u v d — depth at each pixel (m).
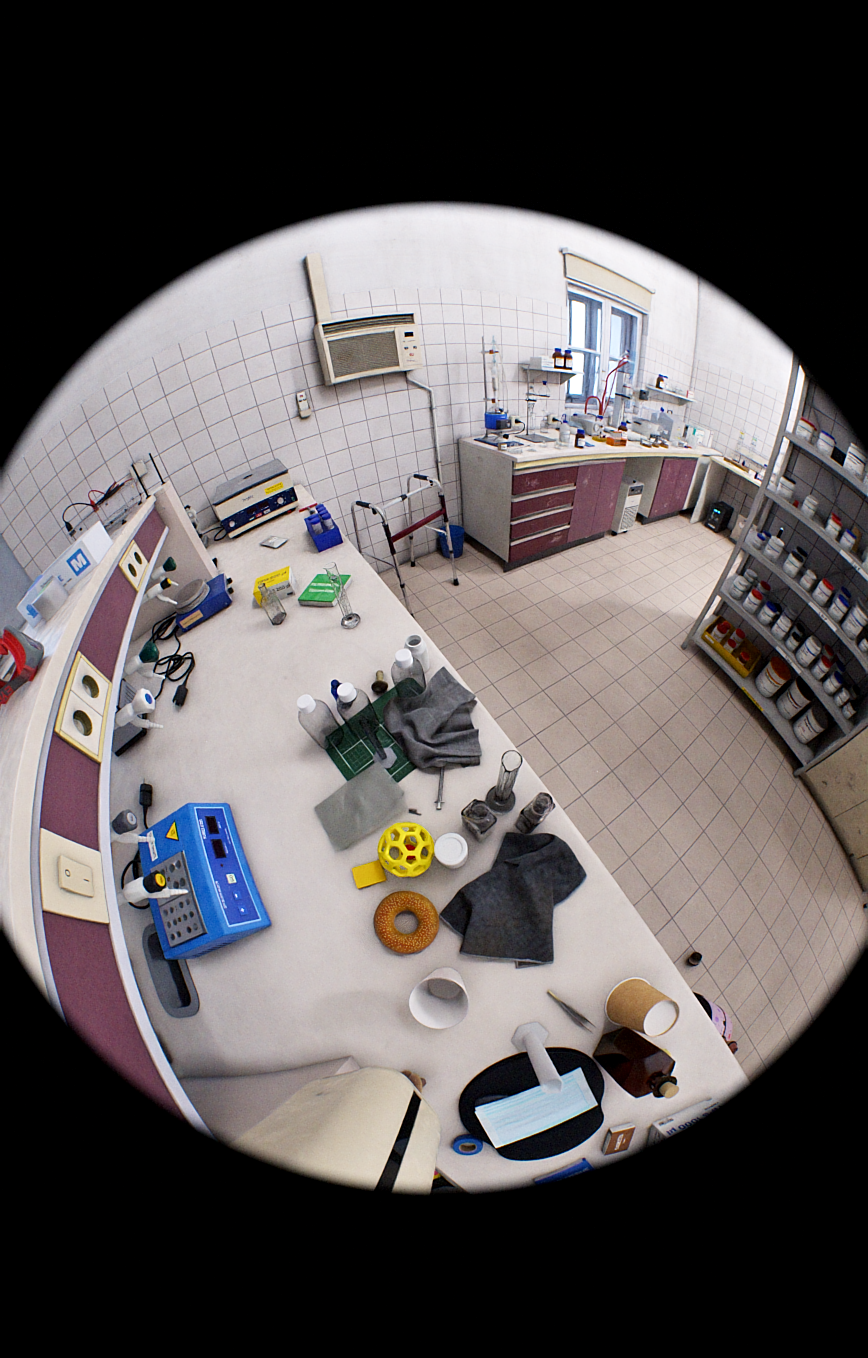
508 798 0.520
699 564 2.360
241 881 0.464
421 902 0.447
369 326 0.989
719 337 1.193
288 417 1.299
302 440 1.448
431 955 0.422
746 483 2.200
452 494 2.238
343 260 0.620
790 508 0.759
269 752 0.648
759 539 1.041
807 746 1.174
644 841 1.243
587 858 0.484
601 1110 0.195
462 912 0.448
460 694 0.677
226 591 0.928
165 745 0.679
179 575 0.936
